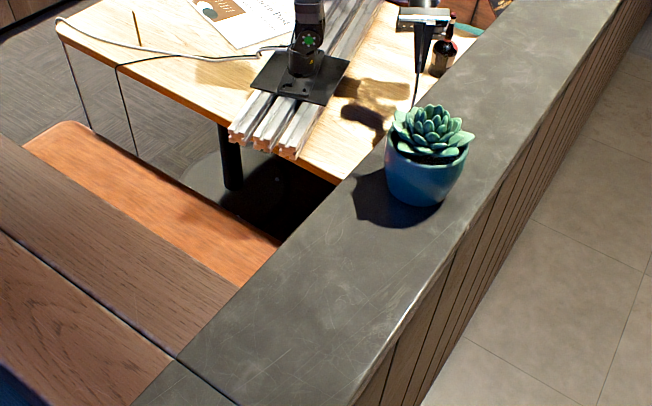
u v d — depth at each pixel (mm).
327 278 536
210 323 498
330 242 565
